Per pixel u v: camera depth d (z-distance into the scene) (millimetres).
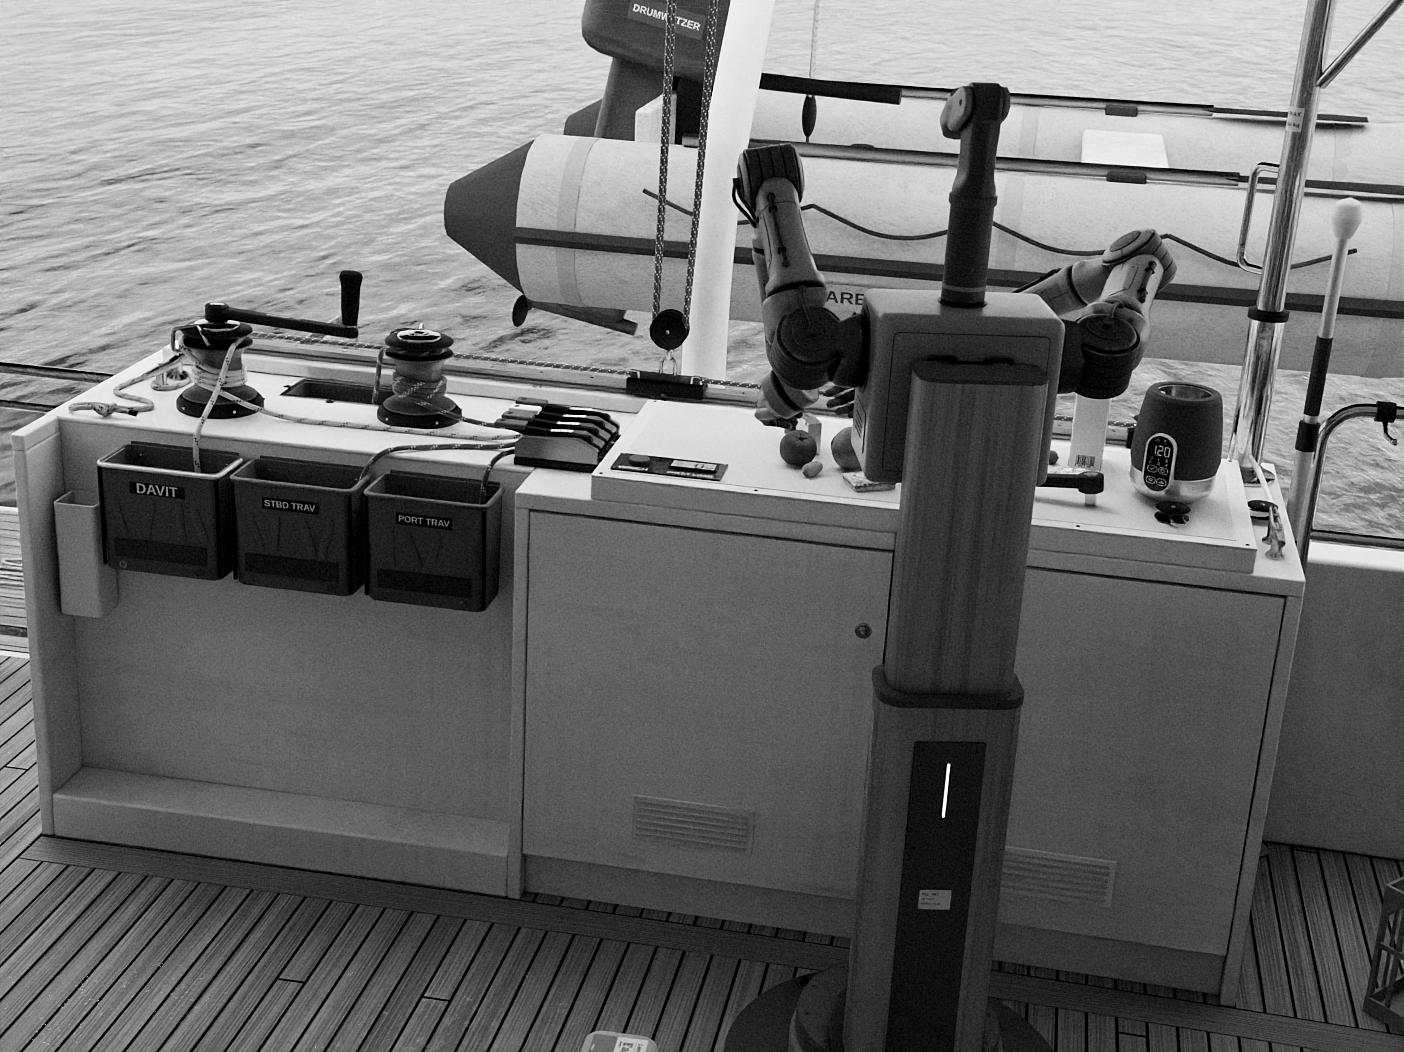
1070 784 3263
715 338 3866
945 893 2760
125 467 3380
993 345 2608
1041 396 2525
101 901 3476
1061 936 3399
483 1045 3134
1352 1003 3386
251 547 3397
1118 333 2695
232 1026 3153
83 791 3659
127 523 3423
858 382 2688
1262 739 3178
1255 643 3119
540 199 4550
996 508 2572
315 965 3319
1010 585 2614
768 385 2955
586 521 3258
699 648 3301
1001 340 2607
